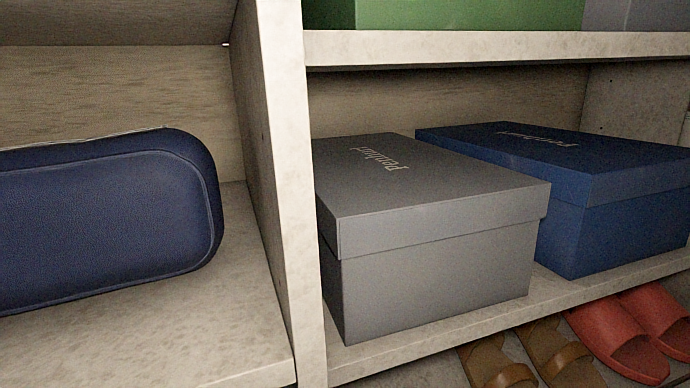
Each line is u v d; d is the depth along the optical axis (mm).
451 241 290
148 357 205
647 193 360
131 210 237
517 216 303
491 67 656
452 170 352
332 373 267
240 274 288
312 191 174
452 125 664
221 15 258
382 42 204
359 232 254
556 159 379
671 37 286
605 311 575
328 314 327
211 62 493
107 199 229
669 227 399
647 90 646
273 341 214
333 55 197
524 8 249
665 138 631
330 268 298
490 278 319
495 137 513
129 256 245
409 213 264
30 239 218
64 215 221
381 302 285
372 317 286
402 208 260
